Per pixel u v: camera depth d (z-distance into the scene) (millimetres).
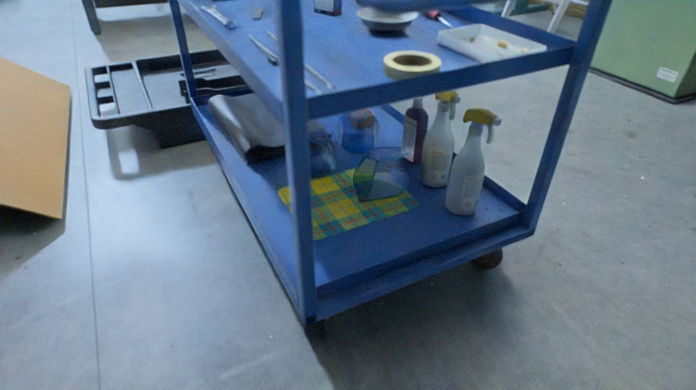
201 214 1511
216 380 1023
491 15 1115
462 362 1067
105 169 1729
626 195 1627
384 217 1186
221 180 1677
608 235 1447
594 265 1336
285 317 1167
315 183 1312
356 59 944
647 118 2136
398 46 1016
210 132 1560
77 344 1098
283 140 1445
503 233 1148
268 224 1159
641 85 2392
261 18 1192
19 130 1705
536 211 1125
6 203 1352
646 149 1898
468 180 1129
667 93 2288
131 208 1534
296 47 608
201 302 1205
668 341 1124
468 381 1028
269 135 1474
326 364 1058
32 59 2683
